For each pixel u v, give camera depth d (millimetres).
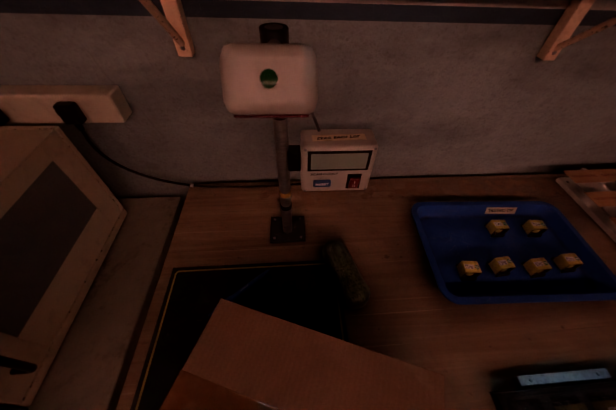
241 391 294
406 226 633
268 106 215
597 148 748
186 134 611
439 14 467
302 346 326
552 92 602
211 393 291
